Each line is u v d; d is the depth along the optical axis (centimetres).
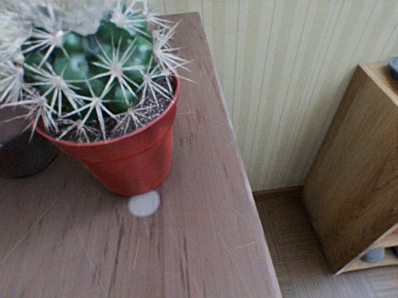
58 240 11.2
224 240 10.7
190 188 12.4
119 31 7.3
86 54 7.3
